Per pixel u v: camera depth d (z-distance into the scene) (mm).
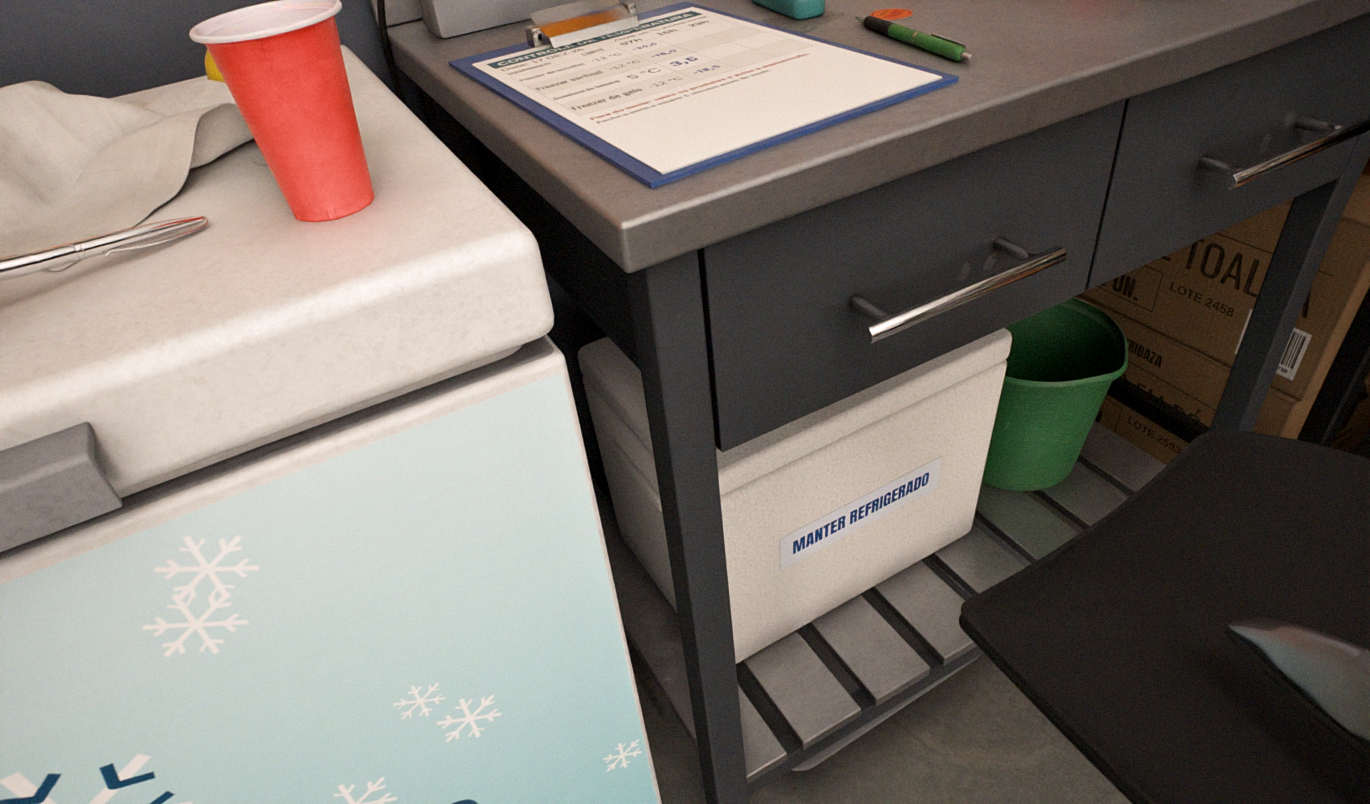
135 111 535
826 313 559
